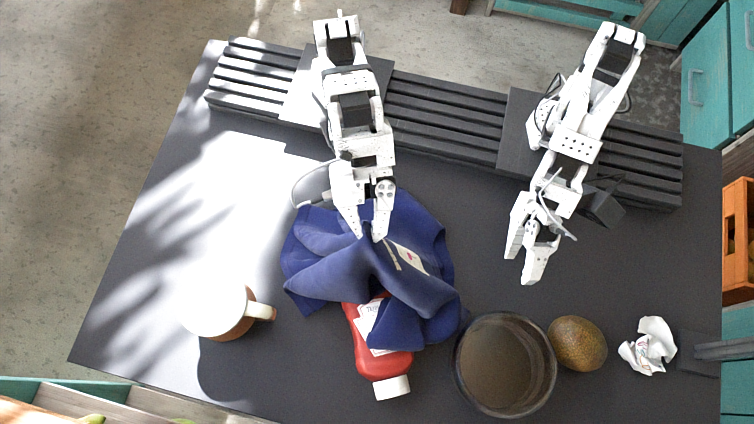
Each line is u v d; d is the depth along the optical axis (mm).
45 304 1444
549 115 713
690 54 1584
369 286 694
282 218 799
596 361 669
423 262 720
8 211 1545
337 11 1832
